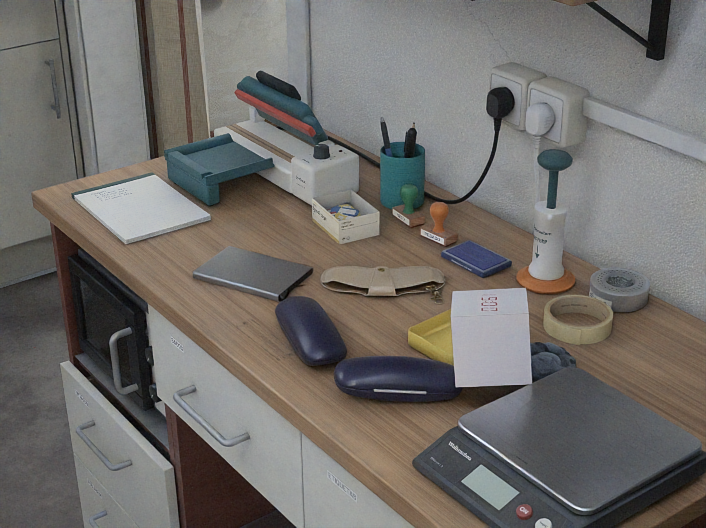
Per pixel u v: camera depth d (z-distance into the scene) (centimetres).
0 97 317.4
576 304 162.9
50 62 317.7
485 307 140.0
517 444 129.7
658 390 146.6
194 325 161.4
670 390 146.6
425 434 139.0
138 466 198.0
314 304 158.0
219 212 192.6
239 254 177.2
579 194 179.9
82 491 228.7
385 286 166.7
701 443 129.7
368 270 172.0
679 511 126.9
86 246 186.2
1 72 314.9
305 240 183.5
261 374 150.6
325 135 200.6
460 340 139.0
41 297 341.2
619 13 163.1
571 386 139.5
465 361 139.7
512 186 191.9
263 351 155.4
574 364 148.6
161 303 168.2
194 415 162.2
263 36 421.9
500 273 173.6
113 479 211.0
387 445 137.2
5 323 328.5
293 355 154.4
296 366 152.1
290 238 184.2
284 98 199.4
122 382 201.3
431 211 180.4
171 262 177.5
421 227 183.5
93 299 211.0
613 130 170.4
